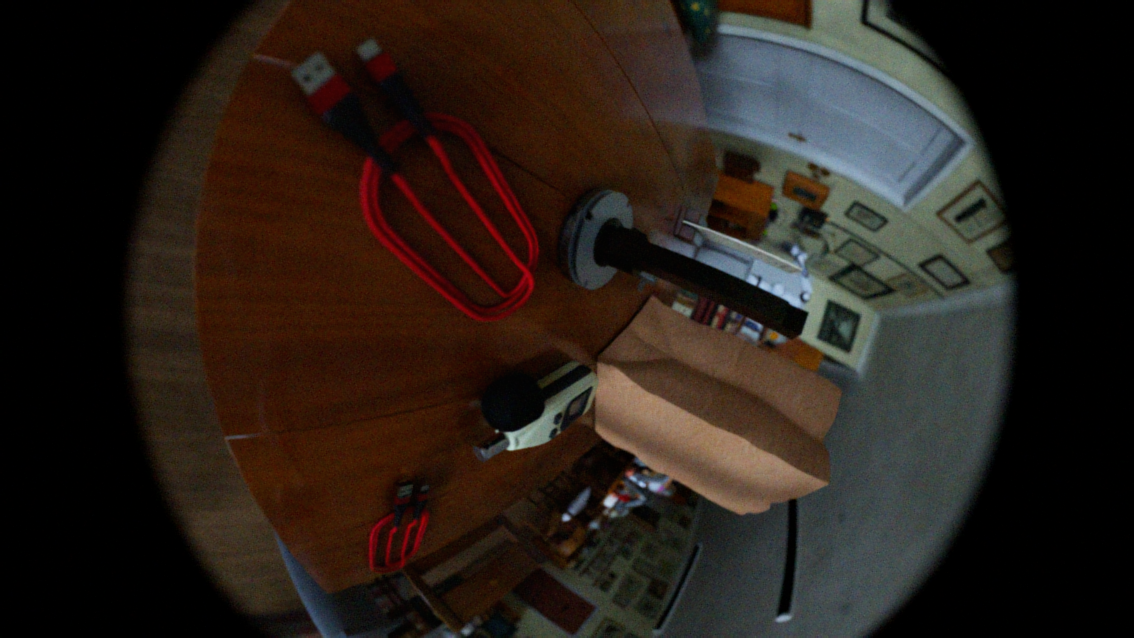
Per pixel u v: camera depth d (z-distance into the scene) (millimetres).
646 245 193
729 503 354
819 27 369
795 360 3335
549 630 2591
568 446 447
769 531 2768
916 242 950
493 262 160
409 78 73
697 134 336
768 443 241
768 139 1456
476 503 272
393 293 116
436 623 1572
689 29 621
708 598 2637
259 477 64
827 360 3636
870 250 1623
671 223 384
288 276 70
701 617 2261
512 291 181
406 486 154
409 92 71
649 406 330
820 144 1168
